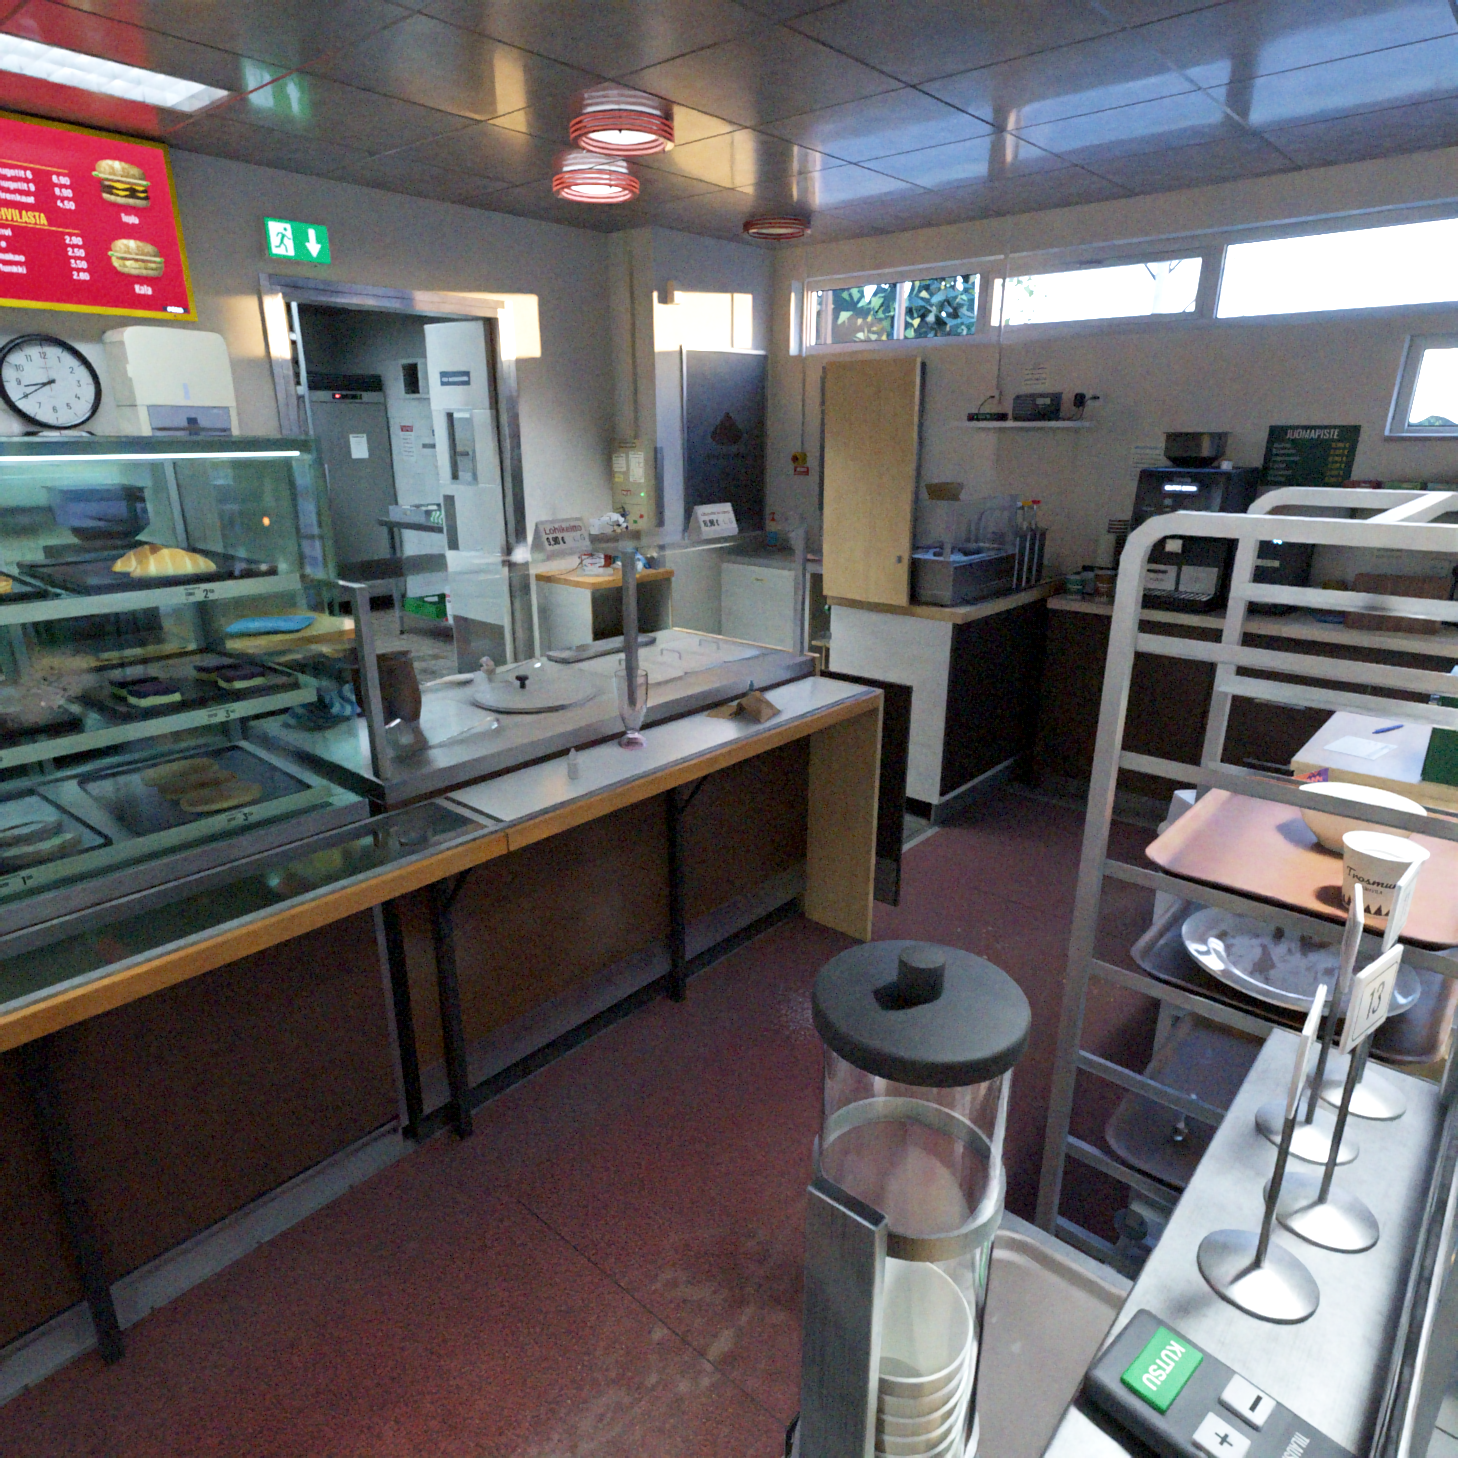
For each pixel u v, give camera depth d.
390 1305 1.844
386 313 7.867
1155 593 3.882
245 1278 1.904
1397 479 3.702
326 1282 1.893
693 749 2.313
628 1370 1.717
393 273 4.035
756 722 2.521
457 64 2.552
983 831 3.955
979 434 4.757
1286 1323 0.611
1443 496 1.191
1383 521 0.908
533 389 4.672
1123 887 3.481
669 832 2.630
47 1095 1.557
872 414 3.666
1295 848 1.240
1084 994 1.228
